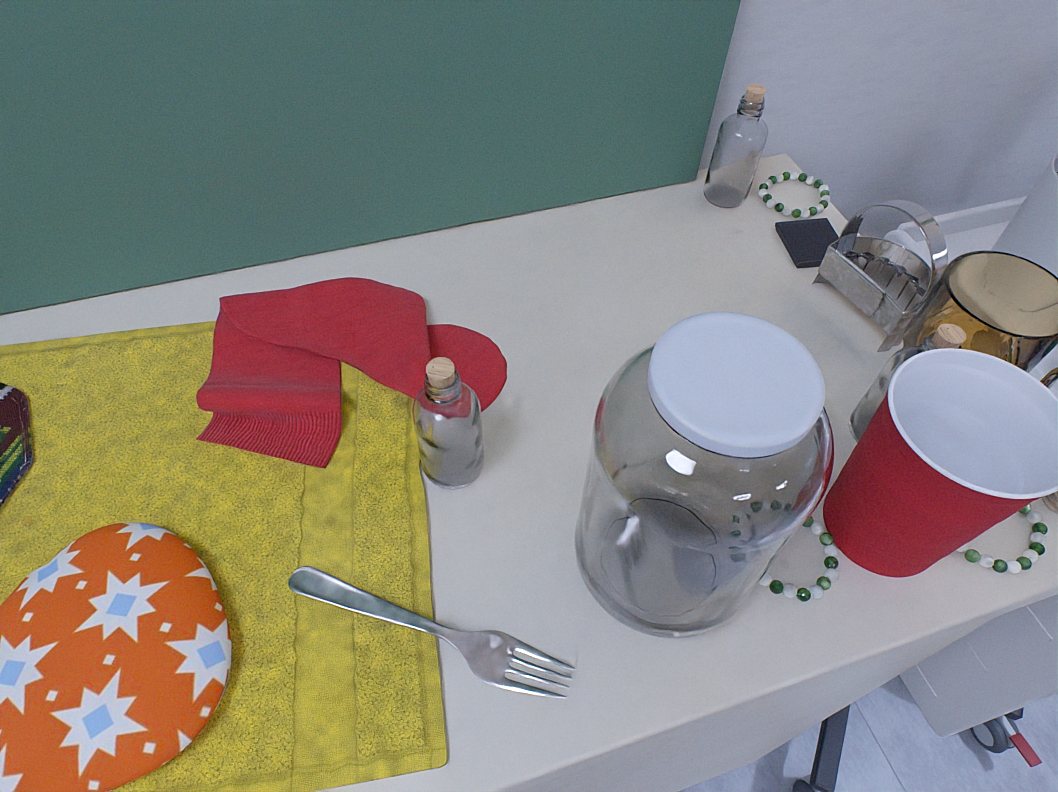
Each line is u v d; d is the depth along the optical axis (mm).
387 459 444
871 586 403
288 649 372
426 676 365
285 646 373
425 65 468
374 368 483
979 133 728
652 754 539
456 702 362
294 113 465
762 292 546
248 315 507
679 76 536
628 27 492
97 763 321
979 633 658
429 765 340
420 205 555
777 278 556
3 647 348
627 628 386
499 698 363
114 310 523
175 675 341
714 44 524
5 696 334
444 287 543
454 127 510
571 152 561
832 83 615
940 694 732
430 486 438
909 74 634
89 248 495
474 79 486
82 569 371
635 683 369
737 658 378
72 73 406
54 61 398
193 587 371
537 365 498
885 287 544
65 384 475
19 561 399
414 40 452
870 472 363
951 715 724
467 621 387
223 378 470
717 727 533
